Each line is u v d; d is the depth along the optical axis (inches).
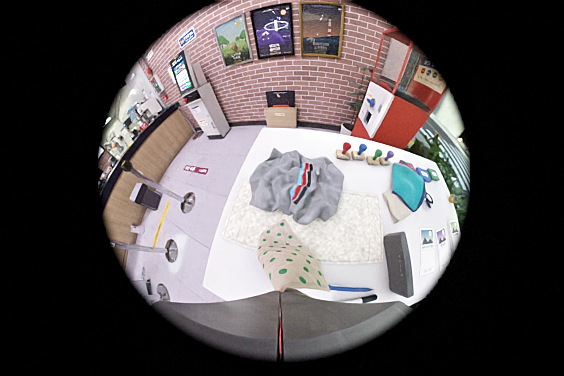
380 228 7.51
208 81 42.38
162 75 30.00
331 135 15.05
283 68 36.54
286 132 16.02
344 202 9.48
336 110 49.89
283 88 45.85
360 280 5.49
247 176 12.21
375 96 18.64
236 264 7.28
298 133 15.68
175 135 61.00
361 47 19.23
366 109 24.39
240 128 71.12
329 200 9.36
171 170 57.26
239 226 9.07
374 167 11.44
